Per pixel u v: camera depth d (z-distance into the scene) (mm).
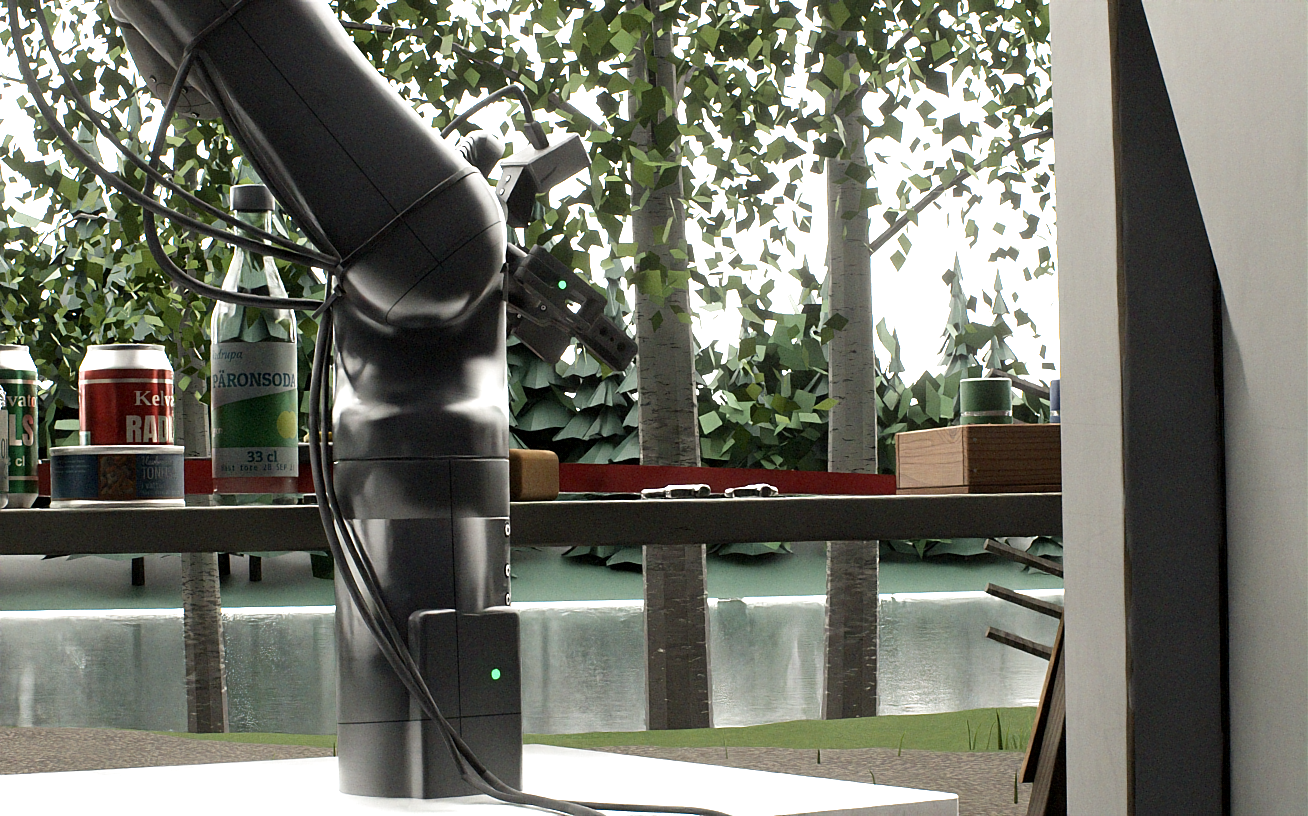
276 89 1395
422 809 1341
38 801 1388
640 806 1305
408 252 1393
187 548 1686
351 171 1394
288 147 1397
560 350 1832
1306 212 443
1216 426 634
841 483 2086
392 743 1400
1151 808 631
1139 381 634
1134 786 631
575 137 1756
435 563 1403
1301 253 447
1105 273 654
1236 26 497
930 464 1877
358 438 1414
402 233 1393
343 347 1470
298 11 1403
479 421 1419
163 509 1685
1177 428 634
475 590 1412
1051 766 2153
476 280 1400
